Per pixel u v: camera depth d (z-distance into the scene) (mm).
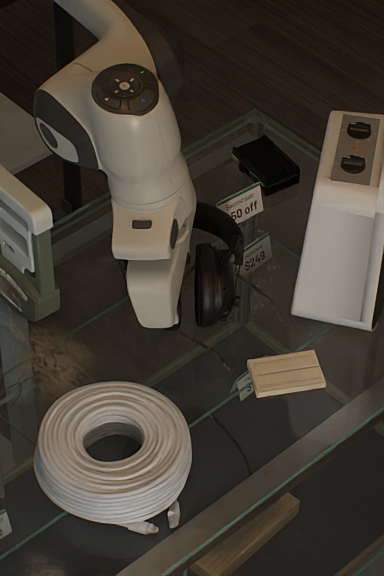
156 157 1498
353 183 1618
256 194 1897
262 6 3913
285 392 1691
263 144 1973
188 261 1731
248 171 1960
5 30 3813
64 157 1562
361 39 3815
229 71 3704
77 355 1727
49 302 1717
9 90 3632
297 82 3677
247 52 3763
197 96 3628
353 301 1711
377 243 1638
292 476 1608
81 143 1520
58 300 1727
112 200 1567
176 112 3581
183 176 1551
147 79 1478
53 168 3423
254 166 1939
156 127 1476
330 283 1701
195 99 3619
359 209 1614
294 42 3799
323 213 1631
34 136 3160
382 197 1599
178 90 1605
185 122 3554
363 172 1631
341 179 1622
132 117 1460
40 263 1669
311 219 1642
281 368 1708
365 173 1630
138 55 1562
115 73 1490
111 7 1585
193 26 3841
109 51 1561
